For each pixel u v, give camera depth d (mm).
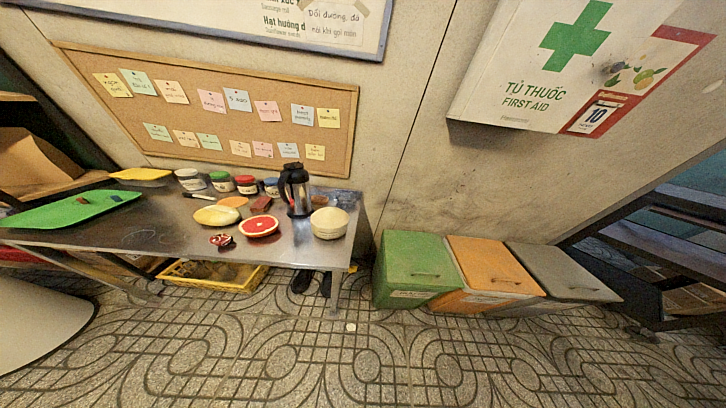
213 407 660
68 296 799
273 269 1194
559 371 895
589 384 864
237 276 1114
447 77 524
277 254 512
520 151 682
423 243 901
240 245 523
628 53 384
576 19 352
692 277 871
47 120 636
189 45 493
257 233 527
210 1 426
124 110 615
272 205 722
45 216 523
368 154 715
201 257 480
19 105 602
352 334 921
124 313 877
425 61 499
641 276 1419
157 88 563
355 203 781
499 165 729
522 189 815
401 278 701
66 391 649
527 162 715
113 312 874
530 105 463
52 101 613
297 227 624
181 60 506
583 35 367
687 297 1216
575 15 348
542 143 656
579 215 925
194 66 515
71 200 589
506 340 990
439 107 582
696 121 584
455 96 553
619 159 691
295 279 1109
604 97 543
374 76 529
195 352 785
